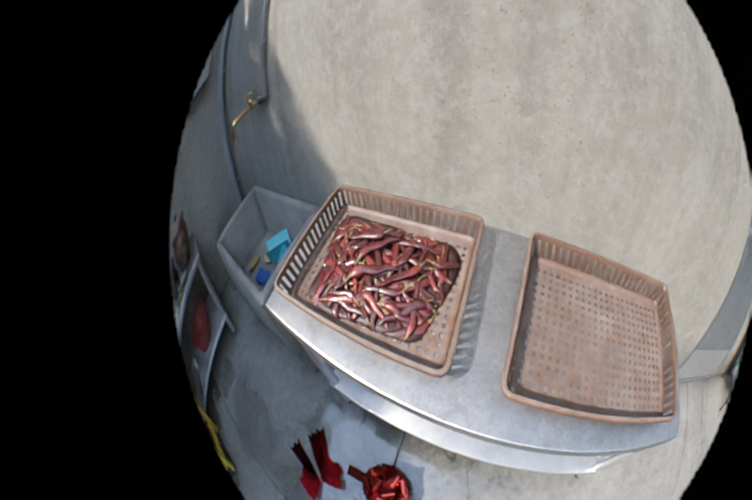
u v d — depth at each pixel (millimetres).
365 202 719
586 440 349
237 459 413
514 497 715
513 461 677
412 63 517
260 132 793
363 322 482
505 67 469
